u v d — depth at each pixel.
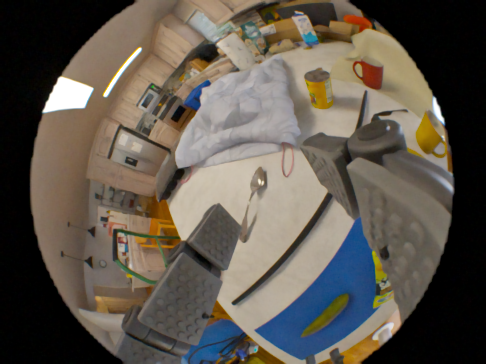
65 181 0.603
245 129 0.372
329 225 0.221
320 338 0.108
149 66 1.705
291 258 0.247
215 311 1.182
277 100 0.283
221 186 0.438
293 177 0.300
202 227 0.057
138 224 2.070
